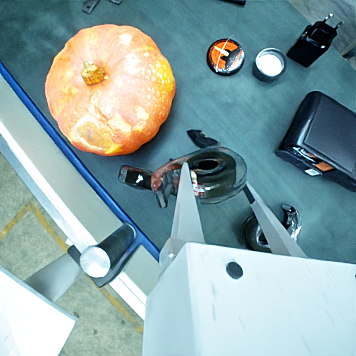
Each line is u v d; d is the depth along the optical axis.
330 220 0.280
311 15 0.295
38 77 0.305
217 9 0.282
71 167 0.284
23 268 1.181
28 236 1.171
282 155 0.272
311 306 0.058
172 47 0.289
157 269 0.270
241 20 0.280
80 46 0.196
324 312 0.058
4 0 0.306
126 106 0.202
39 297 0.339
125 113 0.204
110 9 0.293
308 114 0.242
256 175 0.286
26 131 0.246
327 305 0.061
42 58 0.303
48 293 0.477
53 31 0.301
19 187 1.165
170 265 0.073
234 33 0.282
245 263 0.065
